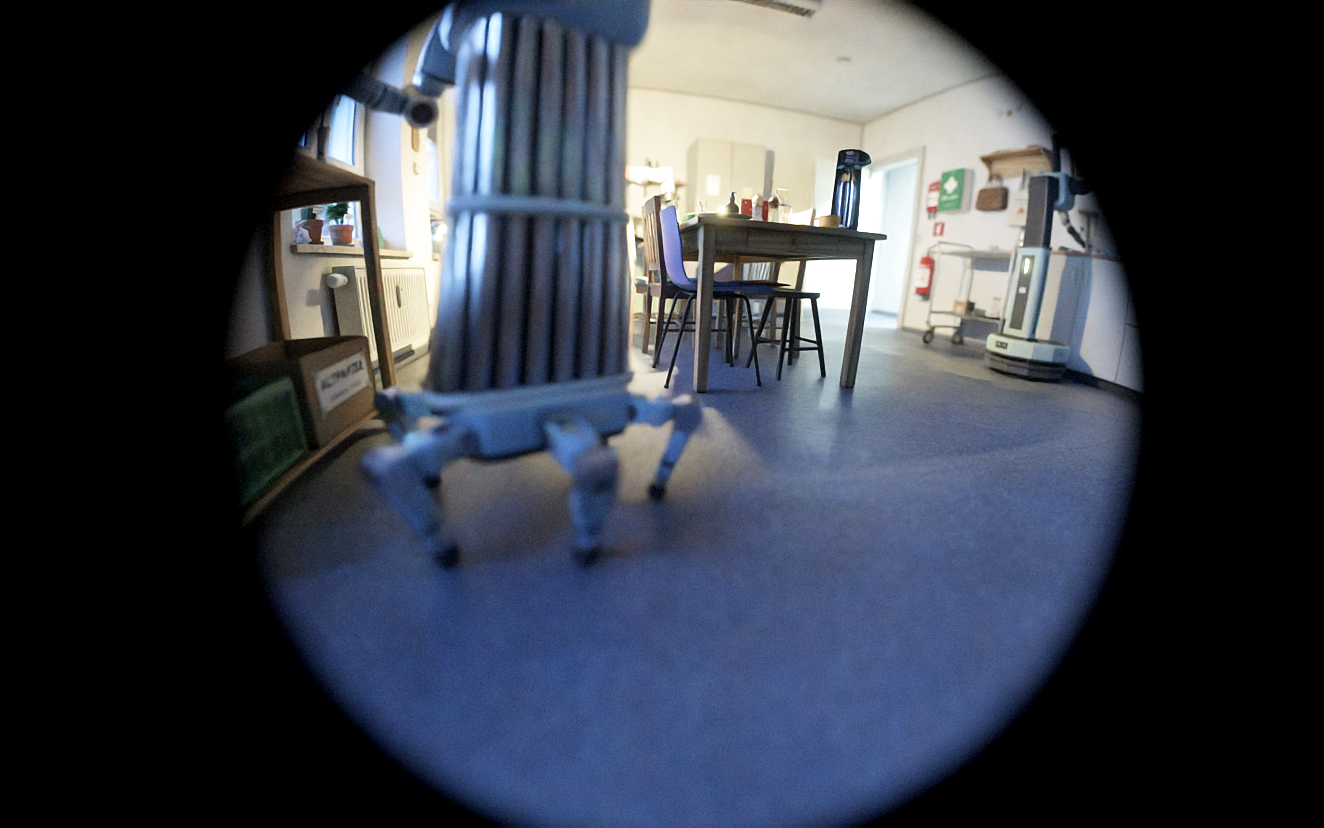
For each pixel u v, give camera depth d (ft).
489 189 2.030
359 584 2.045
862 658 1.777
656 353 7.644
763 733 1.445
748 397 5.827
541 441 2.410
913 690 1.594
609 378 2.741
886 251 22.239
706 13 9.167
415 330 6.751
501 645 1.787
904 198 20.466
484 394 2.299
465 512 2.822
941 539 2.666
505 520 2.761
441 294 2.209
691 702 1.574
